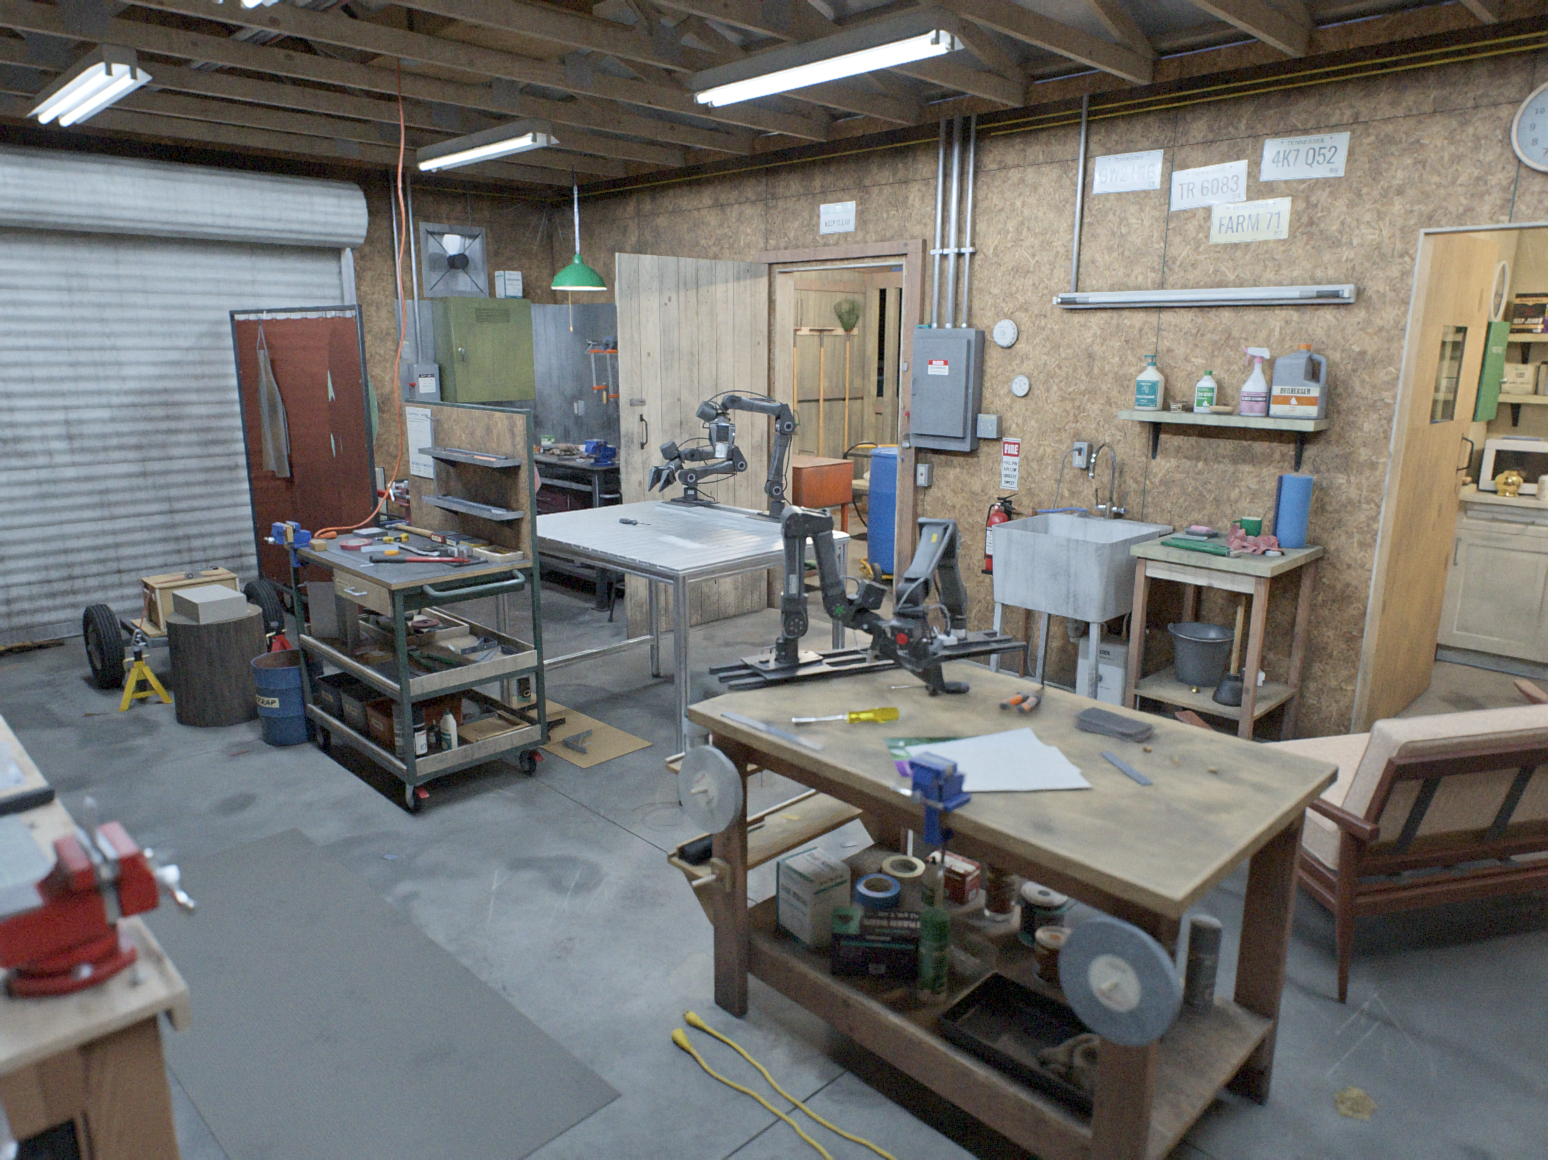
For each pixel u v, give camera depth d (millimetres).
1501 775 2630
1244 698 3861
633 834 3513
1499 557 5175
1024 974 2374
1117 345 4567
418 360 6949
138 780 3906
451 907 3047
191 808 3677
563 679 5090
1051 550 4287
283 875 3216
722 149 5818
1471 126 3535
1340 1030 2523
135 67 3840
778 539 4020
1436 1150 2149
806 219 5753
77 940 1288
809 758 2156
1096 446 4714
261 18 3555
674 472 4476
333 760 4101
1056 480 4887
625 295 5329
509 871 3254
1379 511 3923
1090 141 4510
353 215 6122
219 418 6139
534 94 6243
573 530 4196
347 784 3881
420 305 6917
